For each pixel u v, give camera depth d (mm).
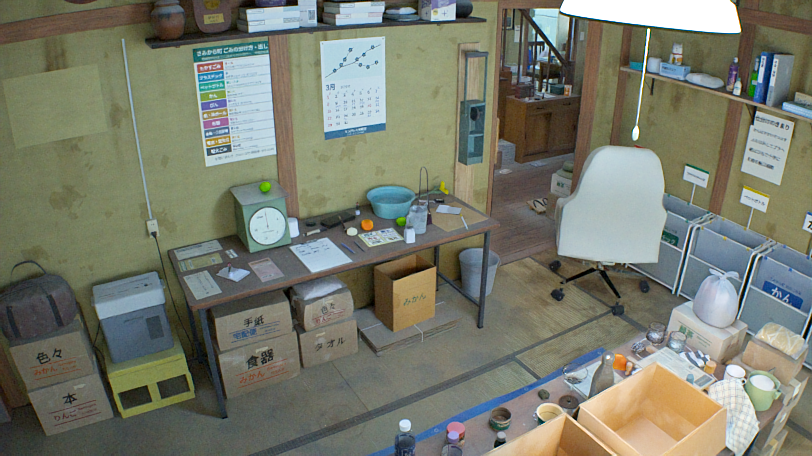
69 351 2452
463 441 1878
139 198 2700
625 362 2240
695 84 3472
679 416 1847
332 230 3081
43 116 2318
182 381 2993
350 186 3312
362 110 3162
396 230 3085
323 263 2743
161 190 2746
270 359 2929
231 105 2772
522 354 3251
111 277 2764
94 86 2395
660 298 3766
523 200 5318
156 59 2500
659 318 3549
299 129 3015
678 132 3898
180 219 2854
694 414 1781
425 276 3315
